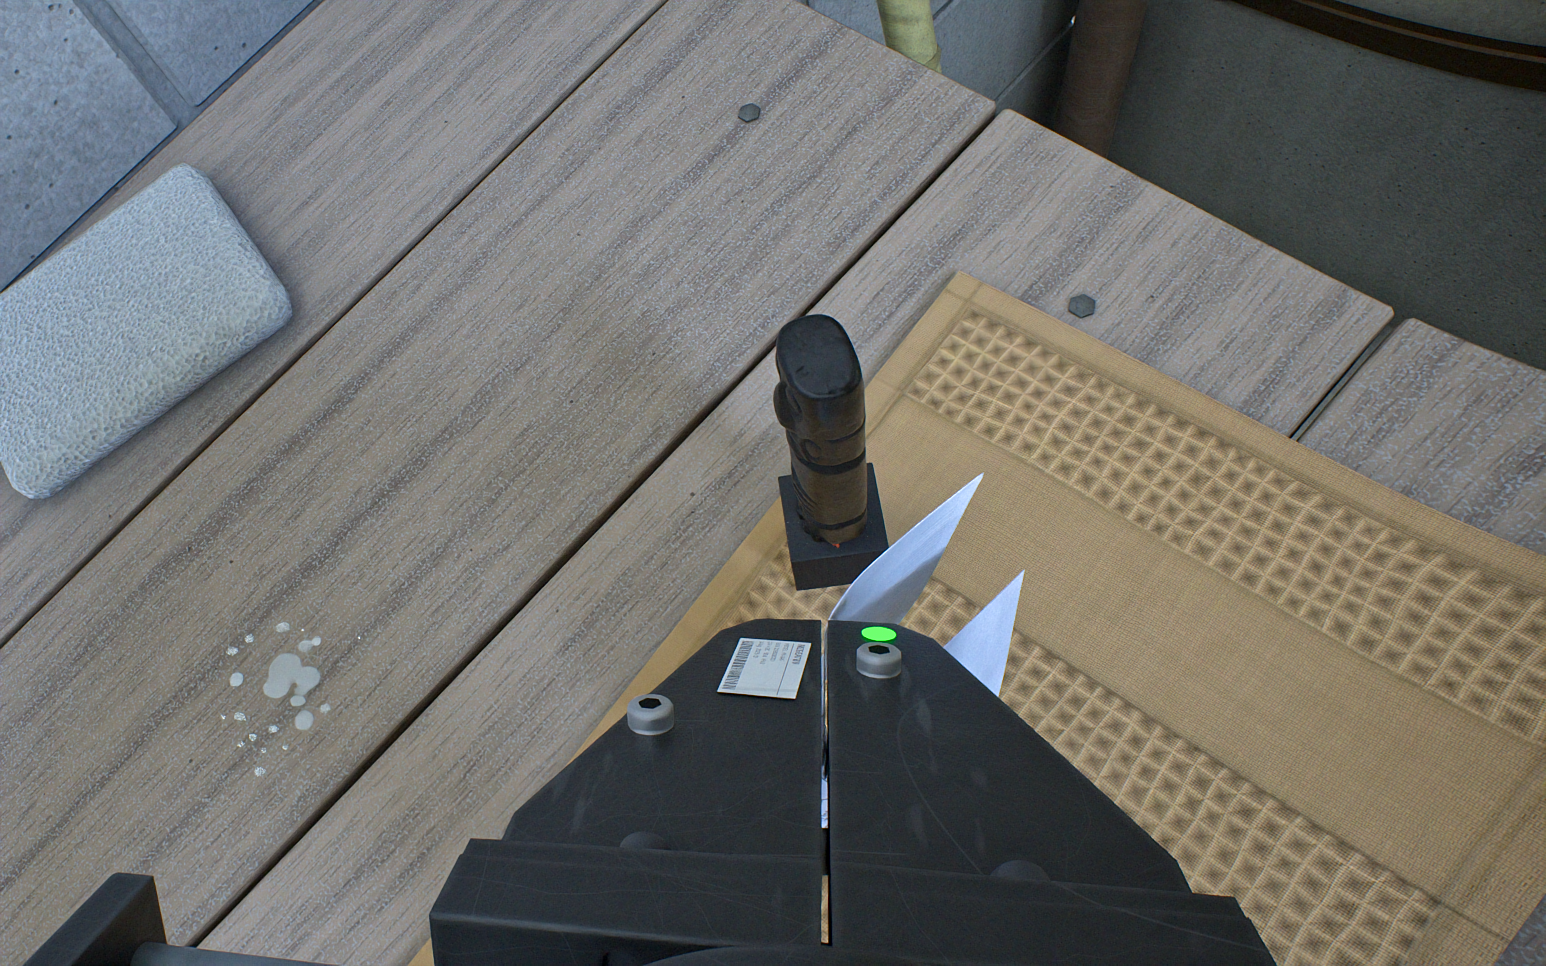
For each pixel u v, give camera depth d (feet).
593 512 1.123
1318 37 3.025
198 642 1.186
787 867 0.330
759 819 0.392
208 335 1.271
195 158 1.482
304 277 1.349
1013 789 0.401
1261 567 0.925
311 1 1.610
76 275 1.359
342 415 1.253
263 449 1.263
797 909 0.311
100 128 1.500
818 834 0.381
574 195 1.289
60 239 1.584
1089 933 0.293
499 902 0.323
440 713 1.081
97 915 0.360
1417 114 3.001
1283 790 0.857
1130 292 1.064
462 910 0.321
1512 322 3.292
